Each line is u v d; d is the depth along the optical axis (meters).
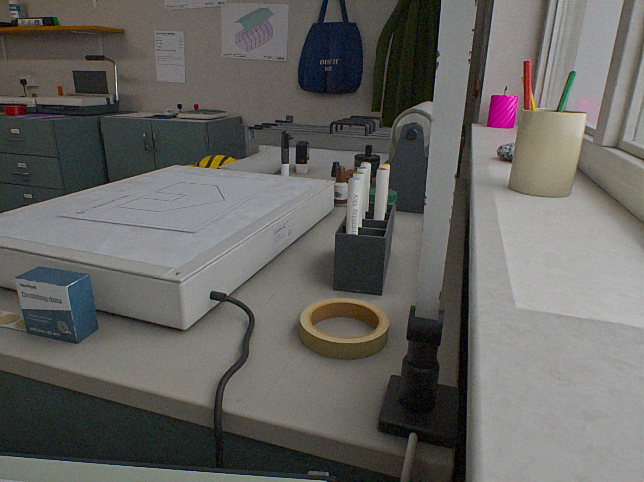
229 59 2.697
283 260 0.643
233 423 0.357
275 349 0.435
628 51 0.553
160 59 2.829
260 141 1.467
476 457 0.162
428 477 0.316
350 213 0.534
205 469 0.268
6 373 0.434
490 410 0.184
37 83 3.166
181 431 0.384
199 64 2.764
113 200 0.685
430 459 0.313
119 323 0.472
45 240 0.524
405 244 0.717
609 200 0.519
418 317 0.319
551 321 0.253
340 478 0.347
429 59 2.264
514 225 0.420
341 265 0.544
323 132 1.457
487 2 2.209
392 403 0.349
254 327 0.472
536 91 1.271
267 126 1.509
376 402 0.367
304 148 1.186
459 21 0.211
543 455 0.162
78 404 0.415
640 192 0.449
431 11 2.180
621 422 0.178
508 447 0.165
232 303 0.520
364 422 0.345
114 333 0.454
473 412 0.185
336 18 2.443
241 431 0.357
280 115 2.716
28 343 0.433
